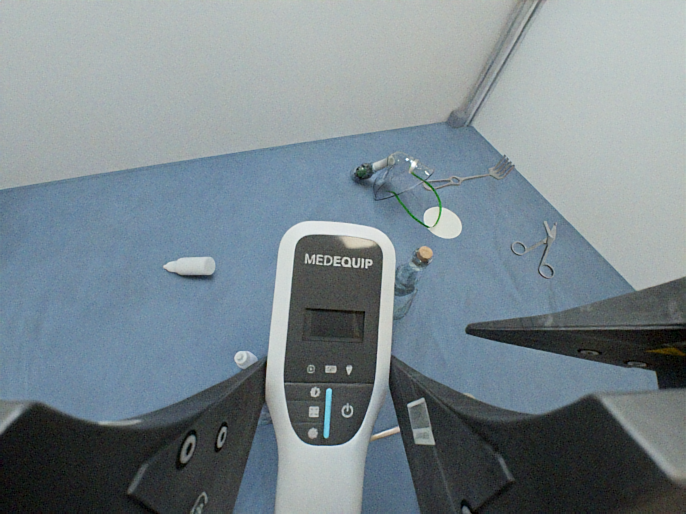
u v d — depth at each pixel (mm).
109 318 382
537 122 616
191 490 63
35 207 465
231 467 88
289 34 449
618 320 83
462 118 746
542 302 486
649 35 418
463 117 744
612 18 452
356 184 593
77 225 456
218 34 412
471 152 714
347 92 582
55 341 357
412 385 100
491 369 409
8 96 376
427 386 90
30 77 369
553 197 629
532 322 104
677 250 456
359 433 118
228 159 587
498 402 384
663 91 421
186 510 62
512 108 662
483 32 583
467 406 72
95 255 430
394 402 124
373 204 567
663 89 421
